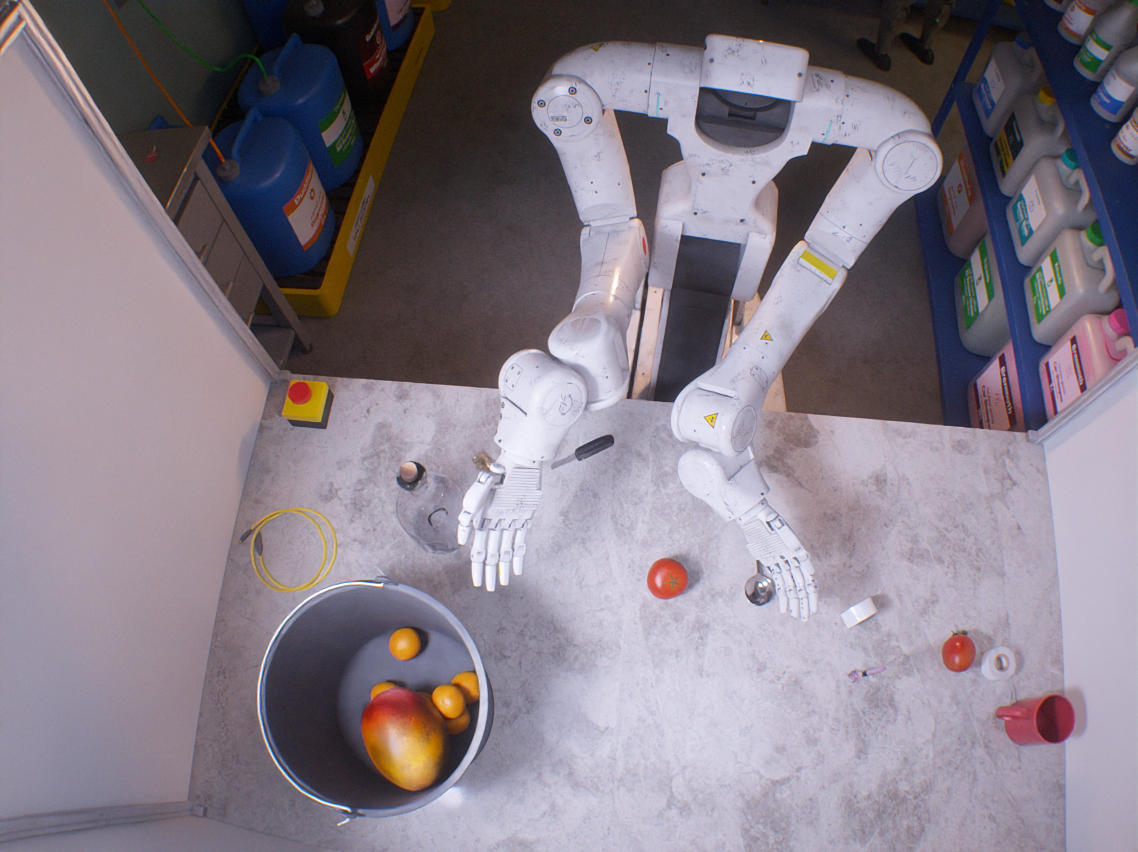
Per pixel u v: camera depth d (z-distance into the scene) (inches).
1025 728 38.68
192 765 41.25
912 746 41.13
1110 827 33.94
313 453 49.95
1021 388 59.49
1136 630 35.34
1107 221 46.21
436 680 43.45
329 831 39.85
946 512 47.23
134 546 35.88
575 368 35.05
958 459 48.74
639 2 111.61
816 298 42.09
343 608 37.89
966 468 48.45
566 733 42.36
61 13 61.33
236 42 98.99
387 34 97.11
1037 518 46.76
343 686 43.08
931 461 48.74
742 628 44.66
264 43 98.20
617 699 43.13
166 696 38.78
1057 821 38.27
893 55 106.60
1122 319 49.18
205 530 43.84
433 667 43.77
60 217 27.56
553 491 48.56
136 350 35.14
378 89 94.00
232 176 68.83
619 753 41.80
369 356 85.30
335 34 82.45
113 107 74.31
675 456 49.36
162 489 38.63
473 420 50.71
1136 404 37.76
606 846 39.53
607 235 43.35
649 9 110.75
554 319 86.71
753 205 43.41
